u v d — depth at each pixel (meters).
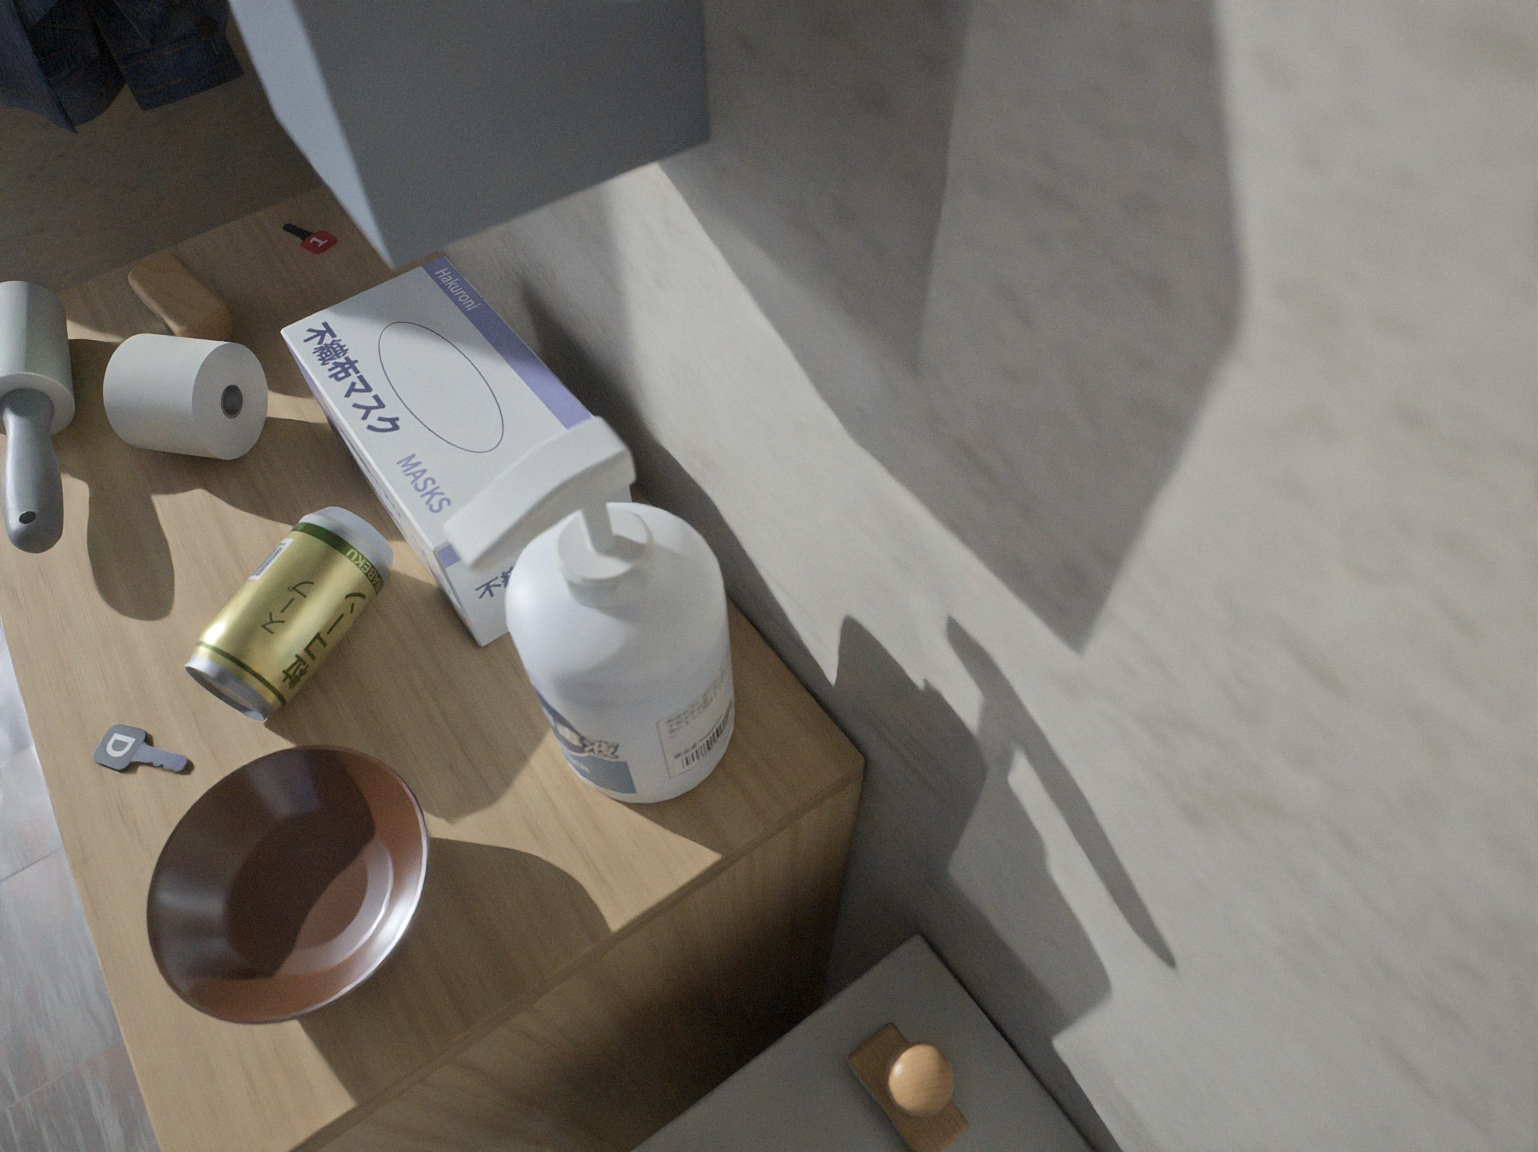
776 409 0.354
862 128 0.233
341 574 0.468
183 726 0.469
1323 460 0.171
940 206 0.224
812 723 0.470
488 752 0.461
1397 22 0.125
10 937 1.213
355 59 0.218
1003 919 0.420
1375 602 0.177
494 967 0.405
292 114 0.277
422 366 0.491
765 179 0.281
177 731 0.467
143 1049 0.383
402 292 0.525
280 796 0.428
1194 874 0.274
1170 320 0.185
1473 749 0.173
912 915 0.534
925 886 0.488
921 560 0.319
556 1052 0.488
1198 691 0.233
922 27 0.199
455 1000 0.397
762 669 0.487
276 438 0.579
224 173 0.963
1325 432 0.168
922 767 0.410
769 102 0.259
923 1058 0.425
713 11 0.259
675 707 0.374
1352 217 0.144
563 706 0.369
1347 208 0.144
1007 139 0.196
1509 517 0.147
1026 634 0.287
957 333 0.243
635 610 0.349
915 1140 0.456
